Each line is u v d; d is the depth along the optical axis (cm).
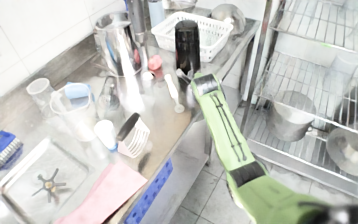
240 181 47.2
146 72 99.6
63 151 80.8
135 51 98.9
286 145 167.1
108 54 96.3
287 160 158.5
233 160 52.0
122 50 94.3
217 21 117.2
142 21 80.5
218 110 57.3
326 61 136.6
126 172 70.8
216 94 58.9
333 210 18.1
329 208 18.6
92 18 109.8
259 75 173.8
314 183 145.3
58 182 73.2
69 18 98.2
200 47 101.6
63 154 80.6
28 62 88.4
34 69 92.1
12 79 84.7
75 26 102.8
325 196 138.5
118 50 93.8
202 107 60.3
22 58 85.5
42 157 80.1
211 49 102.4
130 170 71.4
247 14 145.0
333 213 17.6
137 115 71.3
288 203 26.8
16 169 74.0
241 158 51.9
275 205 29.0
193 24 85.5
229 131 55.5
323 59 136.9
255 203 35.4
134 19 78.7
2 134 76.3
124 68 101.1
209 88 60.8
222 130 55.8
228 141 54.5
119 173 70.0
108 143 73.7
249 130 178.9
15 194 70.1
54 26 93.1
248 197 38.9
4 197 67.6
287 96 147.0
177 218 136.0
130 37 92.6
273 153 163.3
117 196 64.9
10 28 76.9
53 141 82.0
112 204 63.4
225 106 59.1
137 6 75.2
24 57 86.1
